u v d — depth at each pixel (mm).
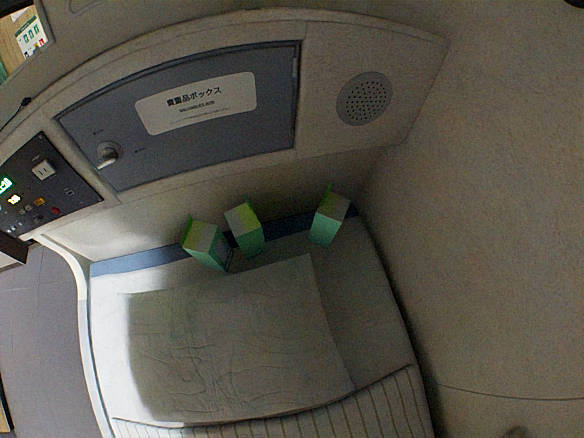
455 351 286
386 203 489
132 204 372
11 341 384
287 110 249
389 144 362
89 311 430
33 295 604
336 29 163
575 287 70
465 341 263
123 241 474
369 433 273
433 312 363
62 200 220
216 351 303
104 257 512
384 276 492
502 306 191
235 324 330
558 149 90
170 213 441
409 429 262
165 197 391
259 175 425
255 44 166
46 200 201
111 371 330
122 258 500
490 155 194
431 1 162
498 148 178
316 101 246
